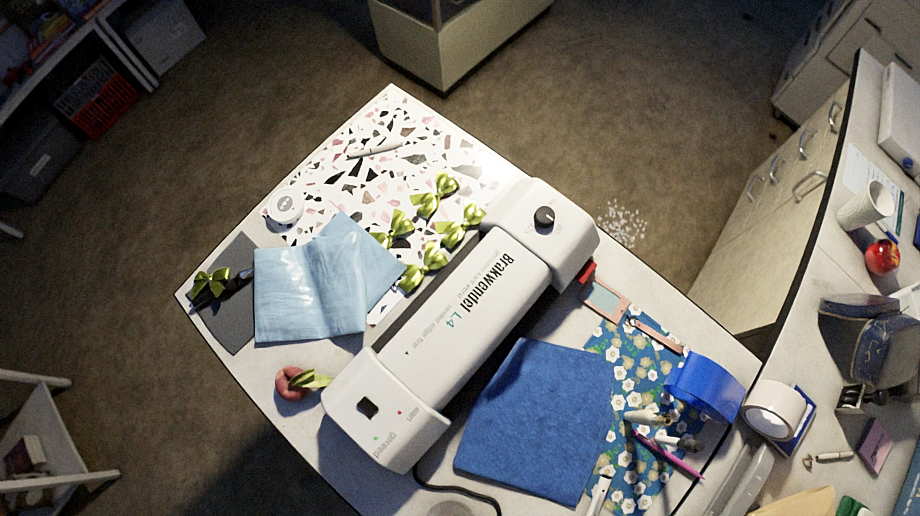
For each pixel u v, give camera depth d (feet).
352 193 2.270
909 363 1.355
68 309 5.099
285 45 6.755
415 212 2.210
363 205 2.239
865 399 1.471
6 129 6.024
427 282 2.072
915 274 1.891
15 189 5.332
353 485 1.725
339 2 7.121
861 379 1.452
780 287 2.419
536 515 1.642
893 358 1.339
